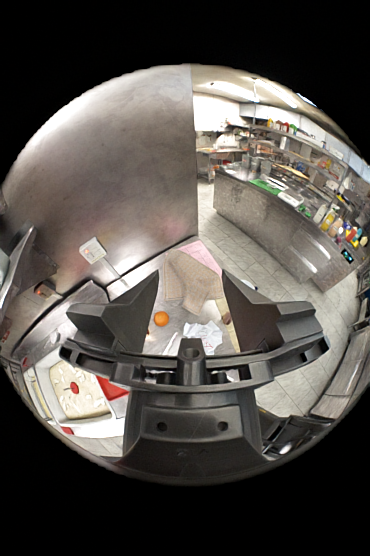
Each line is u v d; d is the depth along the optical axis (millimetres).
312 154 4053
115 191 361
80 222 350
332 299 1314
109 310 55
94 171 266
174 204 552
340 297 1302
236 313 96
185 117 260
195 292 563
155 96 151
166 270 661
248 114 1763
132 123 210
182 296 584
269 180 1275
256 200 1398
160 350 475
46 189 189
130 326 75
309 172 4928
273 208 1259
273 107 1064
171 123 264
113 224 446
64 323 528
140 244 603
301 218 1010
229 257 1796
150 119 224
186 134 322
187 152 387
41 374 350
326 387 711
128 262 634
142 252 647
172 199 526
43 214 229
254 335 71
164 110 212
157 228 597
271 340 53
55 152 130
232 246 1896
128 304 74
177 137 319
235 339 476
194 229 757
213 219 2247
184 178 476
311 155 4177
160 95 153
